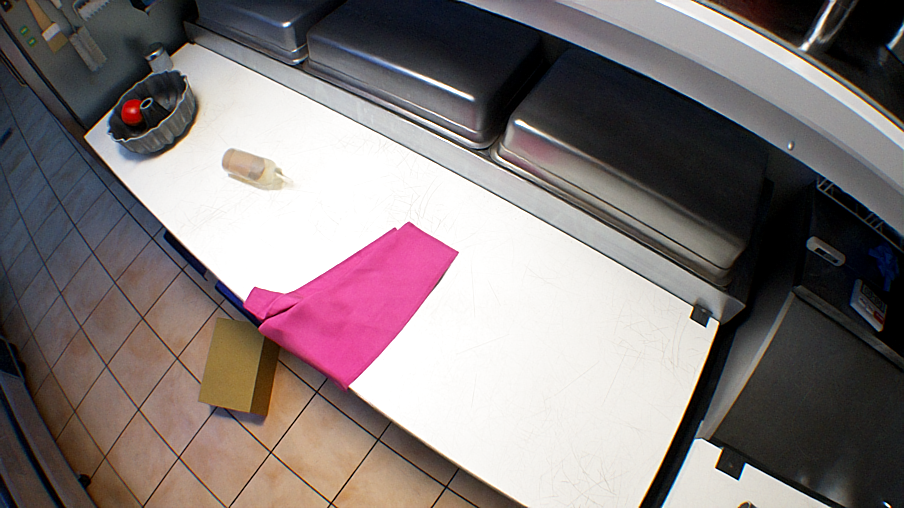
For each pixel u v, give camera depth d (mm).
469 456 647
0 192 2119
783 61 265
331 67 924
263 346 1493
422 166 922
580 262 807
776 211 863
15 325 1651
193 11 1206
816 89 258
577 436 655
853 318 537
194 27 1142
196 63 1145
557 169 755
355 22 894
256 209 881
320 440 1470
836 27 242
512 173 822
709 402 688
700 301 736
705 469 610
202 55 1163
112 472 1350
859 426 540
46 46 817
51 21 793
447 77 793
